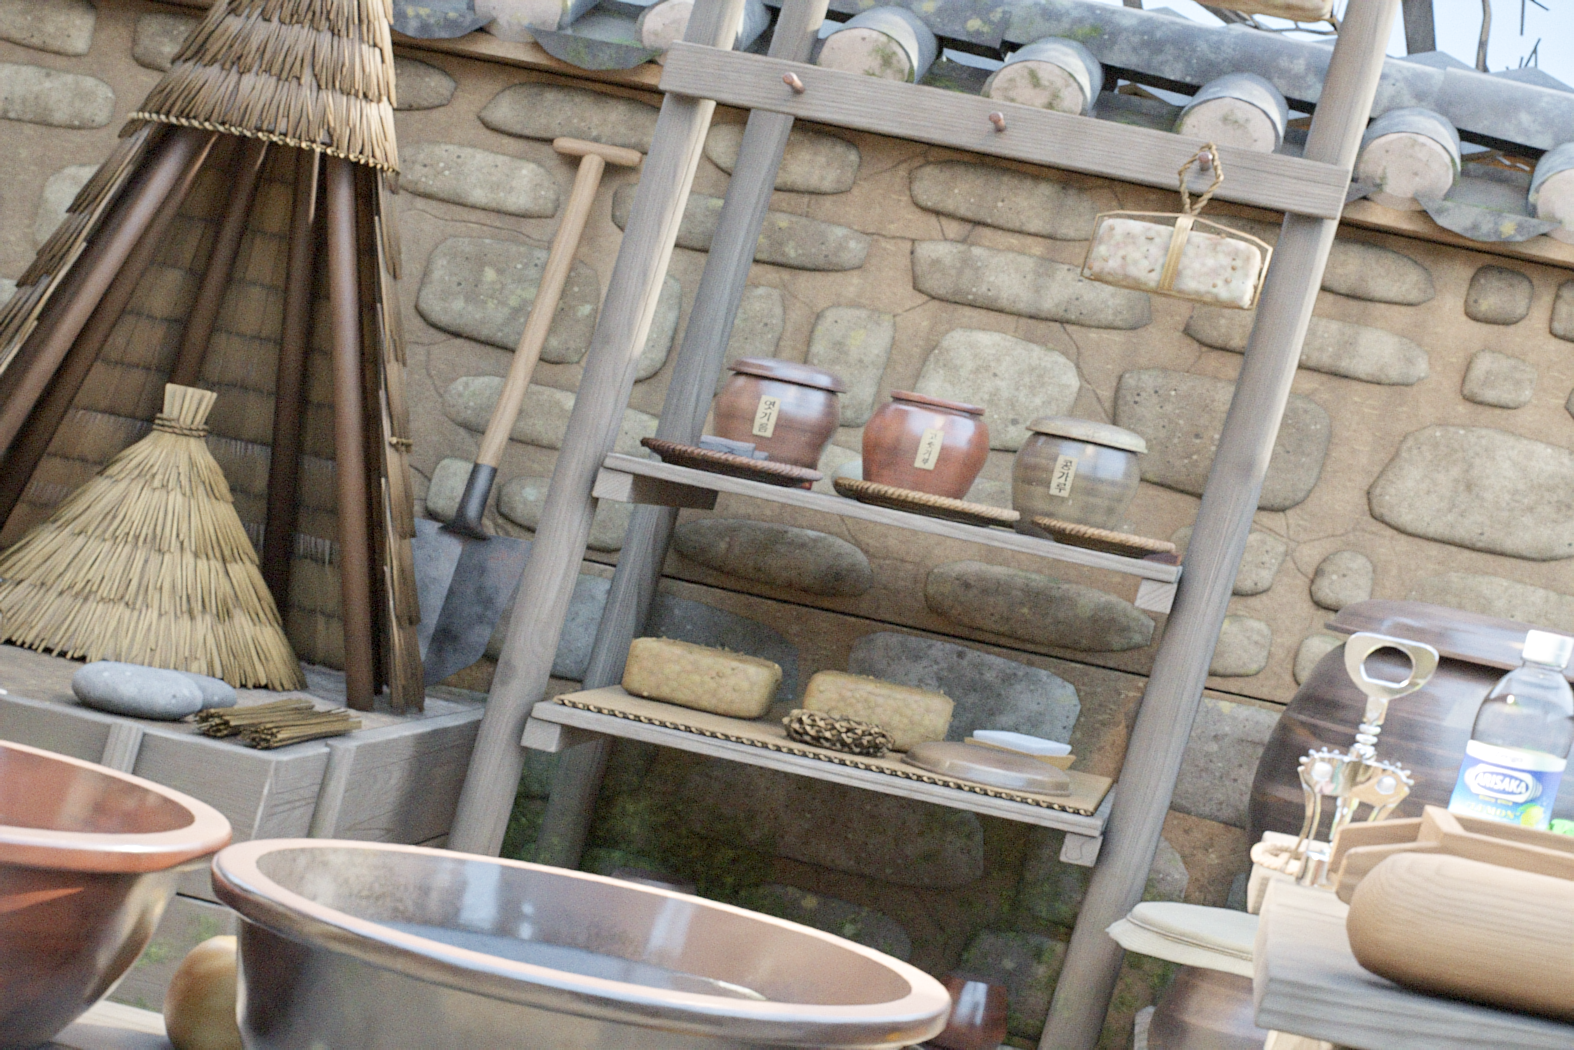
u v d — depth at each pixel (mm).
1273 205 3761
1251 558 4458
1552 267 4440
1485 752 2355
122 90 4637
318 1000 1724
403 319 4590
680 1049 1697
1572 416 4431
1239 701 4454
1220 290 3652
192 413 4097
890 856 4478
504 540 4426
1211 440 4460
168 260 4291
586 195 4506
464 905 2028
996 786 3856
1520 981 1637
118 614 3937
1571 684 3867
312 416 4357
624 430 4540
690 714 4017
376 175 4099
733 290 4423
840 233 4518
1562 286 4423
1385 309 4460
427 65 4582
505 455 4572
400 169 4583
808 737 3905
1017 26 4566
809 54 4431
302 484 4390
